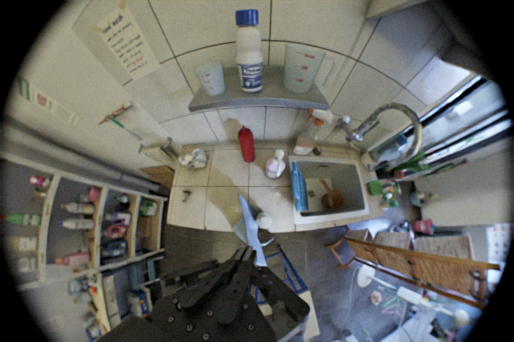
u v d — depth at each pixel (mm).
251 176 462
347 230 988
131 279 567
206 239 1136
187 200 436
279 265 1027
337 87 216
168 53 126
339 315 701
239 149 506
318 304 812
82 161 330
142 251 961
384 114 241
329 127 388
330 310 754
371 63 117
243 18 59
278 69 198
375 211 384
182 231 1162
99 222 389
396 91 144
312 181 700
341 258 990
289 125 408
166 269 987
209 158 497
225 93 180
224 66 189
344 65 151
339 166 513
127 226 697
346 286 850
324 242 1078
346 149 499
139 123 314
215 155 501
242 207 251
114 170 664
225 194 441
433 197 667
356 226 1100
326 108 175
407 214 1038
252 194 438
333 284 887
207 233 1159
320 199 659
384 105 150
